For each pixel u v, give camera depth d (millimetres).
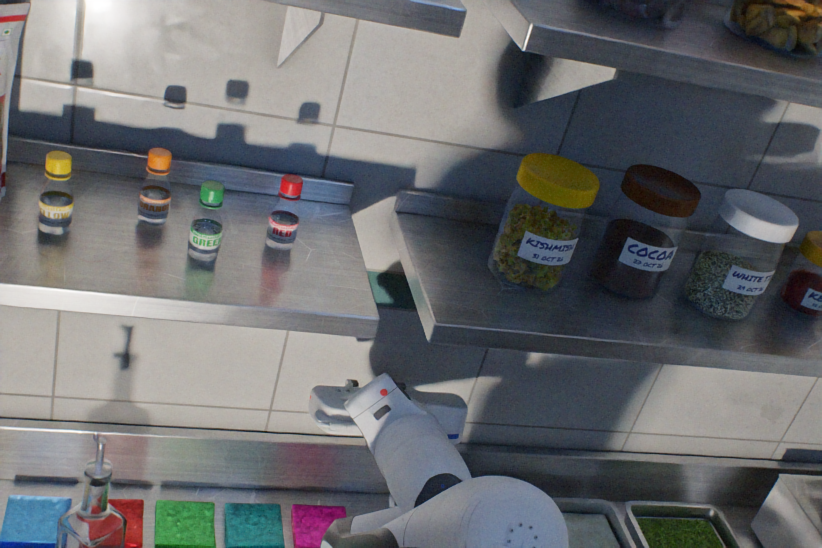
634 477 1600
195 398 1348
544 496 756
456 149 1209
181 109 1107
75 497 1339
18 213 1001
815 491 1579
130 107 1094
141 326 1263
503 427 1503
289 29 1031
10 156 1083
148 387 1321
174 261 1000
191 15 1050
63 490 1344
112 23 1038
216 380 1337
